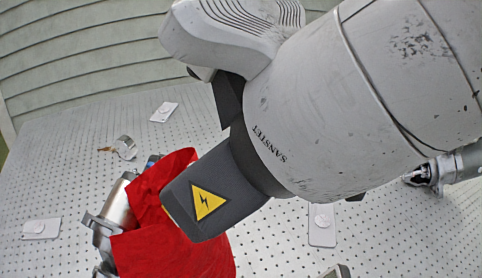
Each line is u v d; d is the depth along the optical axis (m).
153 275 0.294
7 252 0.475
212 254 0.385
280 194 0.135
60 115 0.966
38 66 1.057
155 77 1.381
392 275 0.531
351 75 0.073
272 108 0.096
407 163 0.084
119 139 0.731
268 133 0.100
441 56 0.053
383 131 0.075
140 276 0.281
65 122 0.925
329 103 0.080
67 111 0.990
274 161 0.104
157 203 0.400
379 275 0.533
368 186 0.099
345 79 0.075
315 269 0.549
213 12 0.090
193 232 0.142
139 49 1.251
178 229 0.284
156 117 0.943
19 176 0.683
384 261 0.560
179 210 0.139
